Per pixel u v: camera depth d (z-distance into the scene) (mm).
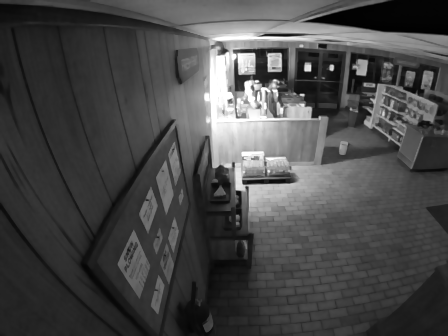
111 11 453
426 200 2916
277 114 5408
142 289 664
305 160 4069
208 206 1958
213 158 3178
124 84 624
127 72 638
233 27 1393
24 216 272
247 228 2156
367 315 1669
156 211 863
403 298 1710
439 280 864
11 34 219
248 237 2038
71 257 376
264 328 1744
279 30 1733
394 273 1989
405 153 3754
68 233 377
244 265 2385
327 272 2179
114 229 540
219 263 2430
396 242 2349
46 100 321
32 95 286
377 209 2918
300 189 3510
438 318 798
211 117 3045
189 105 1601
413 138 3473
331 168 3986
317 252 2432
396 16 464
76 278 380
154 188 853
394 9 391
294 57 6414
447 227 2346
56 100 348
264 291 2083
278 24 1199
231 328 1769
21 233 262
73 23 342
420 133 3247
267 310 1898
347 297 1882
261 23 1157
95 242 452
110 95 548
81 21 364
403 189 3240
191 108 1674
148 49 795
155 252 819
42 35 284
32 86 284
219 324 1810
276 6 617
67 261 362
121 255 560
